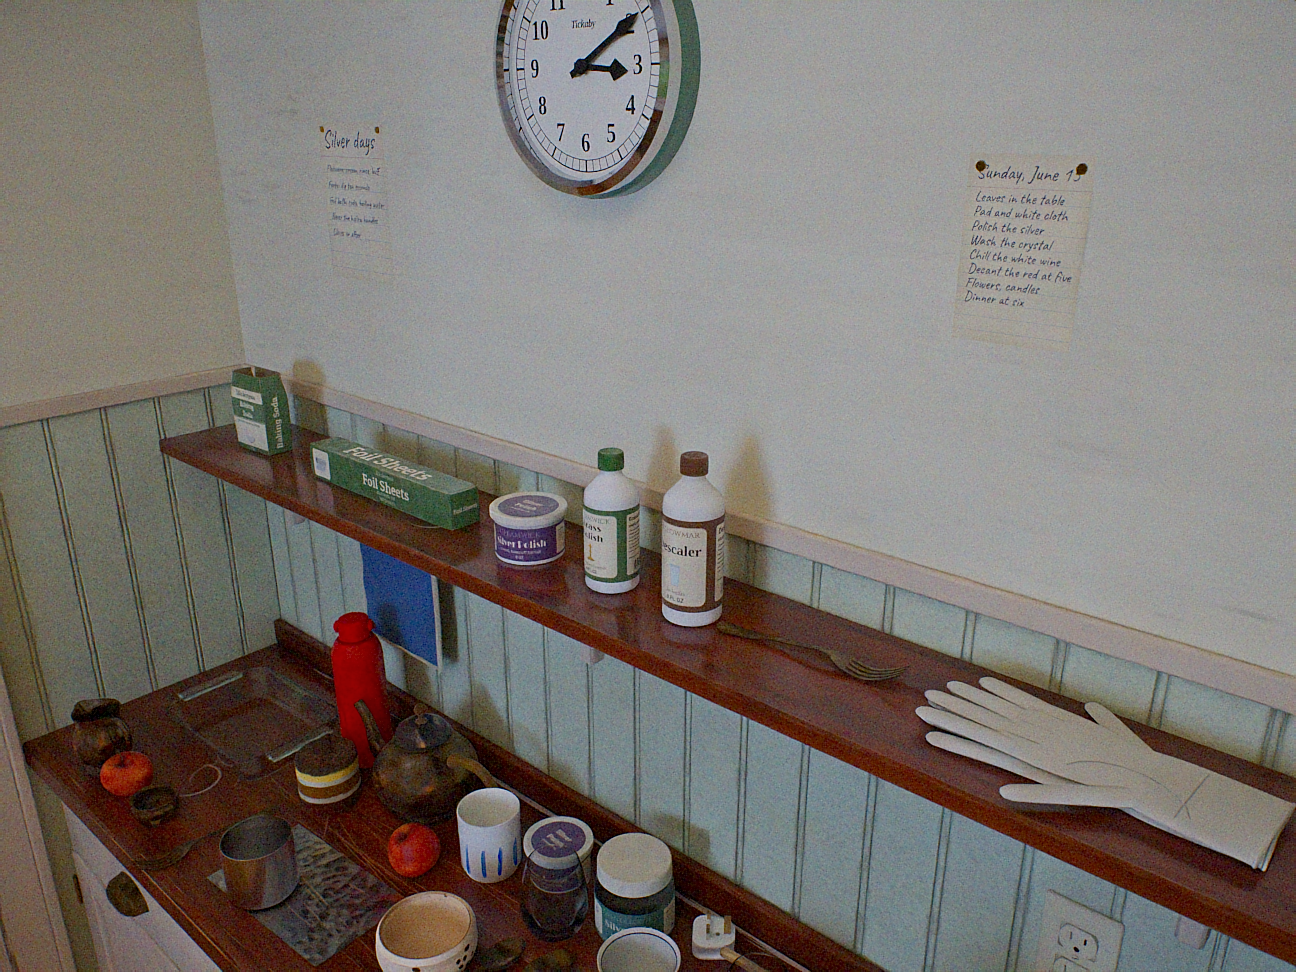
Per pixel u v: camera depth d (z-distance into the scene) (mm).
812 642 975
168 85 1536
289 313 1593
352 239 1426
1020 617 888
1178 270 745
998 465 876
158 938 1423
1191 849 700
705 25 958
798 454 1014
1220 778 751
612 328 1139
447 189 1265
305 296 1549
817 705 871
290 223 1524
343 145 1383
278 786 1487
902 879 1065
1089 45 745
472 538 1215
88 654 1641
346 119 1366
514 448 1293
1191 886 667
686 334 1070
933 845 1027
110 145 1495
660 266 1069
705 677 915
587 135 1055
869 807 1071
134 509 1643
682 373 1087
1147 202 747
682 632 994
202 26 1546
